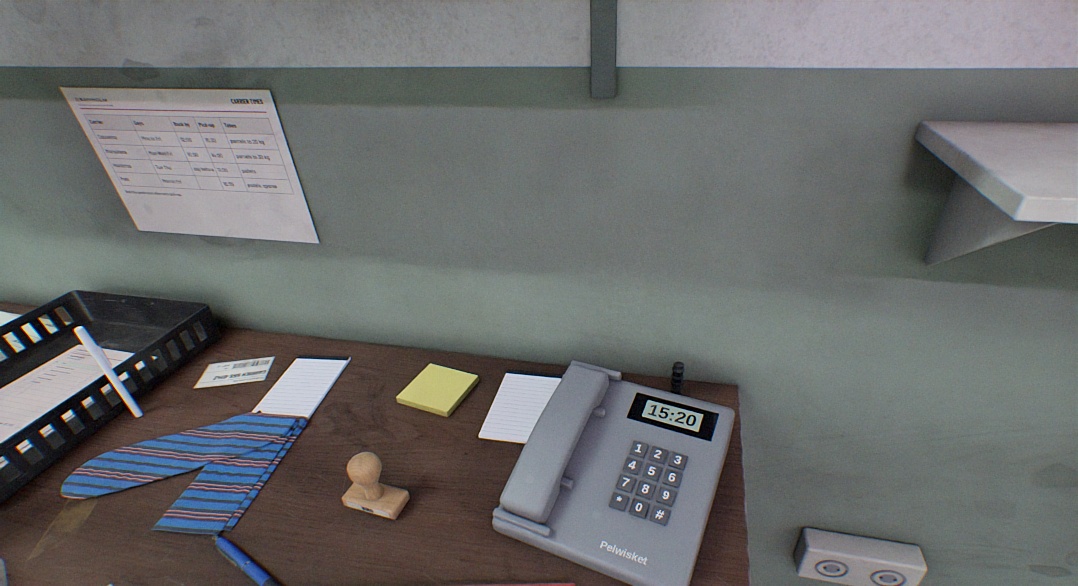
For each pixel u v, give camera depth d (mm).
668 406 580
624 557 481
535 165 599
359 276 748
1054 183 345
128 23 607
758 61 492
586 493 527
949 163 427
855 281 594
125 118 679
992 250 542
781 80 497
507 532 520
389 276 736
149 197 746
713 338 679
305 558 513
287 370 753
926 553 818
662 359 716
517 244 663
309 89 605
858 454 736
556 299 697
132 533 543
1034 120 472
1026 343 591
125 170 728
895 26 455
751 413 735
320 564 507
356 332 814
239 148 667
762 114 517
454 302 738
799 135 521
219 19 581
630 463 538
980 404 648
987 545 780
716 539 517
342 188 671
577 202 613
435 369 738
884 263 575
